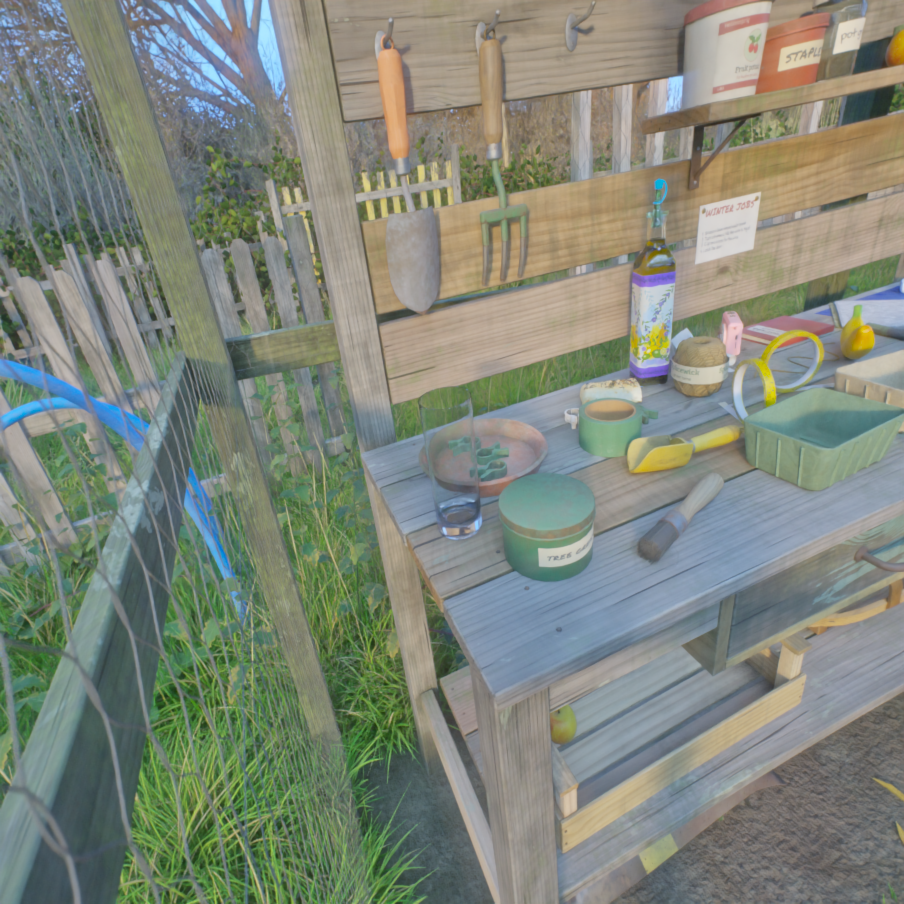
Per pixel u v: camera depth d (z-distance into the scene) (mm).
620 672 532
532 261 856
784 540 535
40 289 1708
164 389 688
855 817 1040
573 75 776
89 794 238
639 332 879
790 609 617
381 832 1125
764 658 983
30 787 218
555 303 900
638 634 473
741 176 956
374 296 779
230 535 2132
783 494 600
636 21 784
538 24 733
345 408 3144
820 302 1380
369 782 1220
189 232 775
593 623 477
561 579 527
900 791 1070
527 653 458
